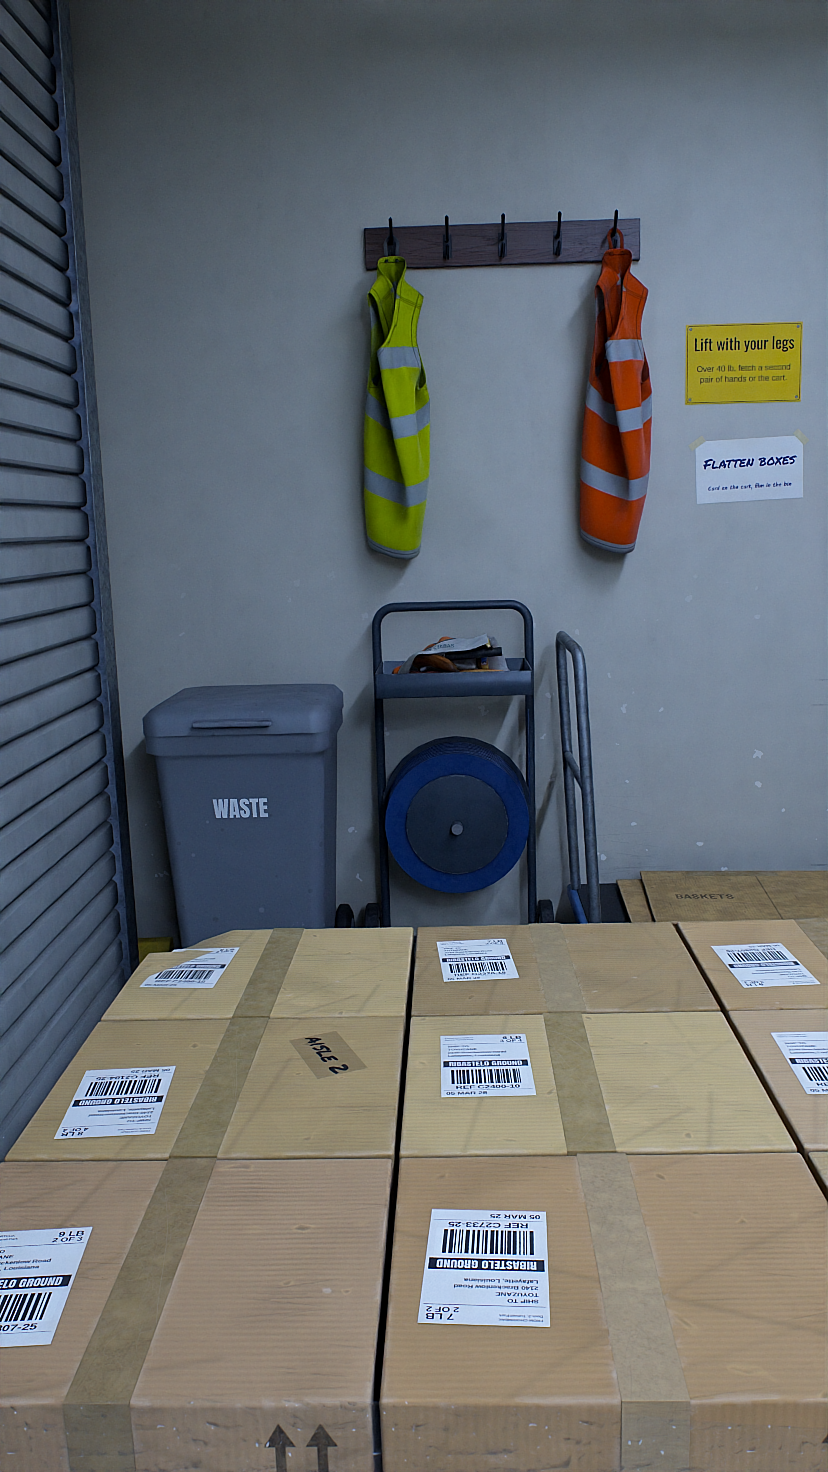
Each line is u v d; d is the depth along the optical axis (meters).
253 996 1.527
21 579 2.321
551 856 3.239
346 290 2.977
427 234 2.930
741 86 2.864
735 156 2.894
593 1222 1.012
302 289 2.979
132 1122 1.207
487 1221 1.018
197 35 2.874
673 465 3.037
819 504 3.045
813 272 2.940
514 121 2.892
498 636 3.130
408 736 3.187
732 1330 0.871
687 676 3.137
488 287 2.967
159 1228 1.021
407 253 2.940
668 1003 1.467
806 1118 1.176
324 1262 0.968
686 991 1.503
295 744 2.675
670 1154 1.128
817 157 2.889
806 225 2.920
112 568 3.123
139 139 2.922
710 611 3.104
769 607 3.098
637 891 3.027
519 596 3.109
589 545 3.080
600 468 2.944
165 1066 1.334
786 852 3.220
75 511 2.669
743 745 3.168
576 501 3.060
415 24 2.857
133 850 3.267
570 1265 0.955
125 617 3.146
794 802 3.193
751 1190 1.053
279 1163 1.123
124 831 2.873
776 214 2.917
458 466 3.051
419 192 2.929
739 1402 0.802
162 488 3.081
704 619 3.108
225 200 2.944
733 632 3.112
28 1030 2.285
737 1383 0.817
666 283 2.954
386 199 2.934
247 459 3.061
